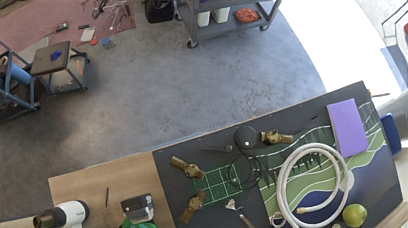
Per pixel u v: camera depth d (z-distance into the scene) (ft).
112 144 5.063
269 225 2.042
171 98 5.425
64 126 5.175
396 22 6.743
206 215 2.084
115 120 5.243
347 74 5.761
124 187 2.194
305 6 6.581
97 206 2.119
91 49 5.880
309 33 6.180
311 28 6.255
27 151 4.936
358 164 2.215
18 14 6.552
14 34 6.207
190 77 5.601
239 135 2.224
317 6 6.632
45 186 4.678
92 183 2.194
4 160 4.818
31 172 4.767
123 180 2.216
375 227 1.975
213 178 2.189
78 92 5.465
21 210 4.420
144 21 6.174
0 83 3.763
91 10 6.365
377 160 2.222
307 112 2.424
